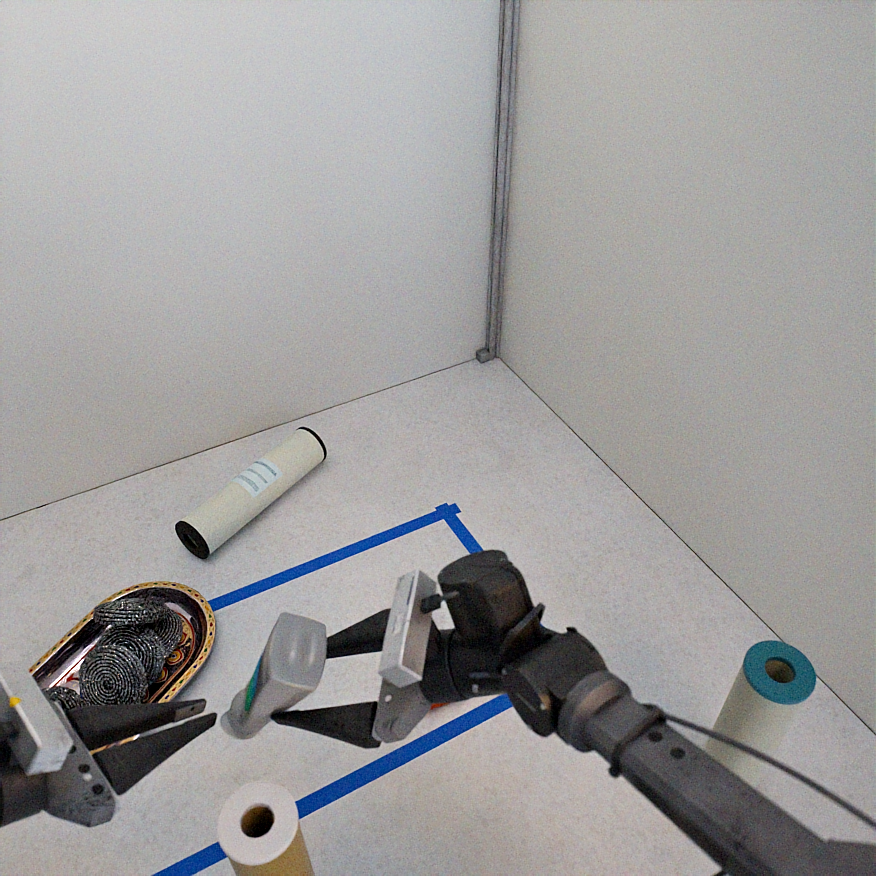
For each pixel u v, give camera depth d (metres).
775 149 0.803
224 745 0.939
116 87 0.929
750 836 0.431
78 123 0.933
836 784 0.898
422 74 1.105
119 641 0.981
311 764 0.922
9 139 0.907
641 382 1.129
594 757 0.926
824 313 0.816
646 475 1.193
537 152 1.169
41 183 0.952
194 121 0.996
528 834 0.863
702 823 0.449
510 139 1.214
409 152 1.168
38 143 0.924
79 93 0.914
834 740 0.937
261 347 1.245
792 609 1.003
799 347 0.859
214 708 0.974
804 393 0.873
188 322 1.158
